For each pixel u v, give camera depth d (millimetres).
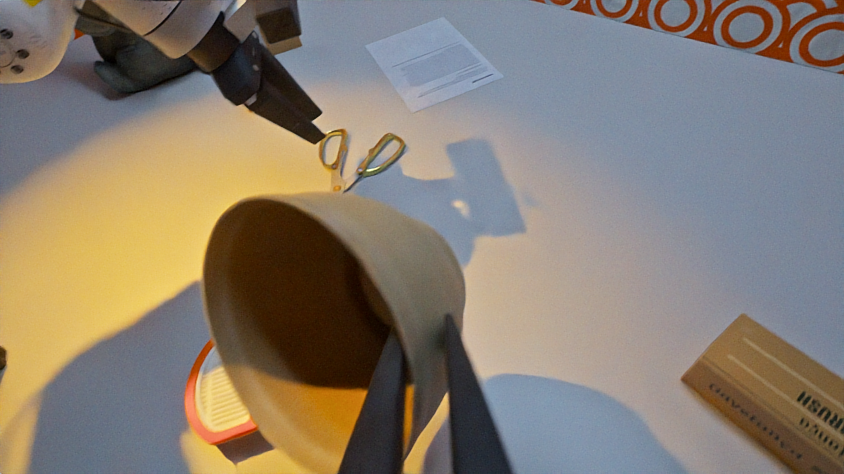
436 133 597
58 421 427
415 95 652
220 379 407
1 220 612
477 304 438
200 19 377
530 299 434
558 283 440
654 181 498
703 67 600
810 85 553
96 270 534
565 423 364
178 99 733
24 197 635
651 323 403
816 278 408
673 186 491
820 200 455
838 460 289
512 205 506
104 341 473
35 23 314
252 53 433
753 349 335
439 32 745
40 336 488
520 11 749
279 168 598
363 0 851
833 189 461
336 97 677
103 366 455
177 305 488
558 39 686
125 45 705
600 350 395
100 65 719
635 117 562
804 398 312
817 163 483
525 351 404
